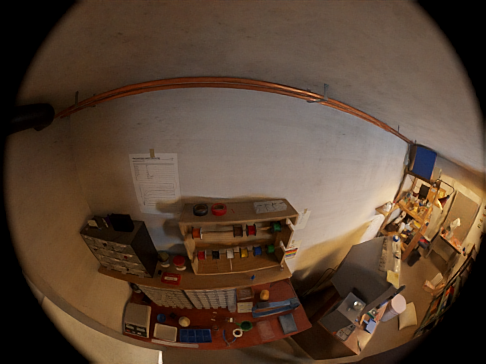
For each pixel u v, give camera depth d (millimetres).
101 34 57
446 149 290
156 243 595
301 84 403
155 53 185
